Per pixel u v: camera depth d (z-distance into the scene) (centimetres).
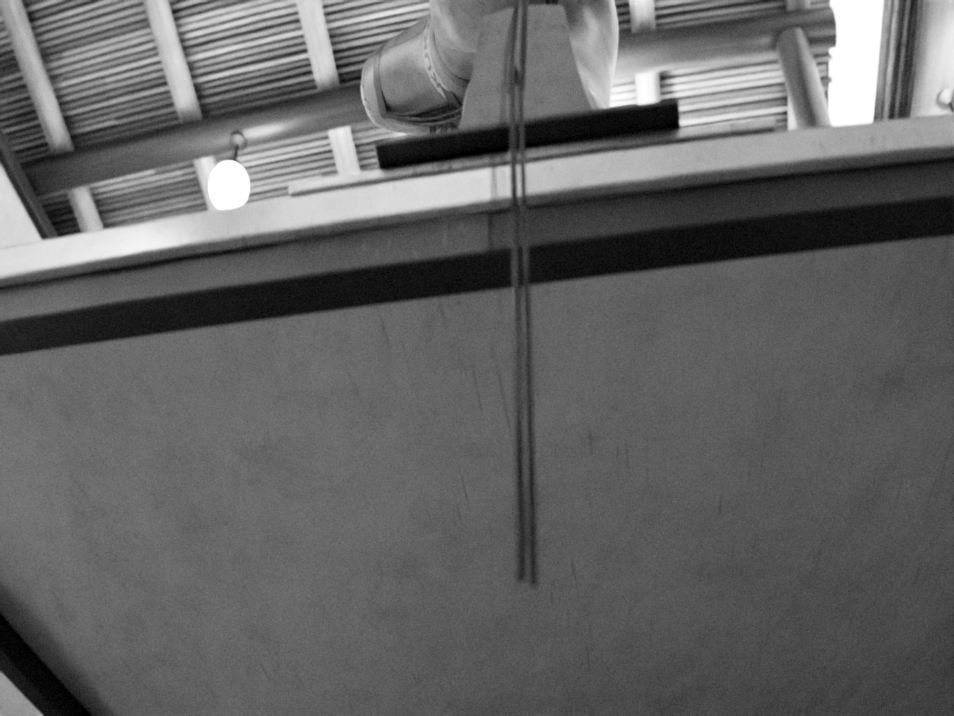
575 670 146.0
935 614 136.7
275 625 137.9
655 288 93.3
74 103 401.8
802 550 124.0
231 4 377.8
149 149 386.7
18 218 389.4
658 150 86.3
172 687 153.2
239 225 90.2
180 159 388.1
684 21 372.9
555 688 150.1
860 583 130.0
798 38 342.1
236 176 364.4
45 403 105.8
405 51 147.3
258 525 120.9
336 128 380.0
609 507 117.4
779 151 83.9
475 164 91.0
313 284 87.4
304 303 89.0
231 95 398.0
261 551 124.9
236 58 390.4
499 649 141.5
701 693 151.9
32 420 107.9
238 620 137.3
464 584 129.4
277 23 382.9
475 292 93.9
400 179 92.1
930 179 80.8
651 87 379.0
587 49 108.1
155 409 106.2
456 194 87.5
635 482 114.0
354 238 88.2
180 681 151.6
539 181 86.6
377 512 118.5
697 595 131.3
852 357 99.4
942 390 102.9
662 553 124.2
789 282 92.5
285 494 116.3
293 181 419.4
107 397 104.9
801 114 325.0
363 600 132.6
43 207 431.8
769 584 129.6
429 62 141.2
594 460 111.2
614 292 93.7
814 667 146.8
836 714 159.2
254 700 155.1
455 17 118.7
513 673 146.7
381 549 123.9
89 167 391.4
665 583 129.1
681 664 145.0
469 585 129.5
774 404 104.5
